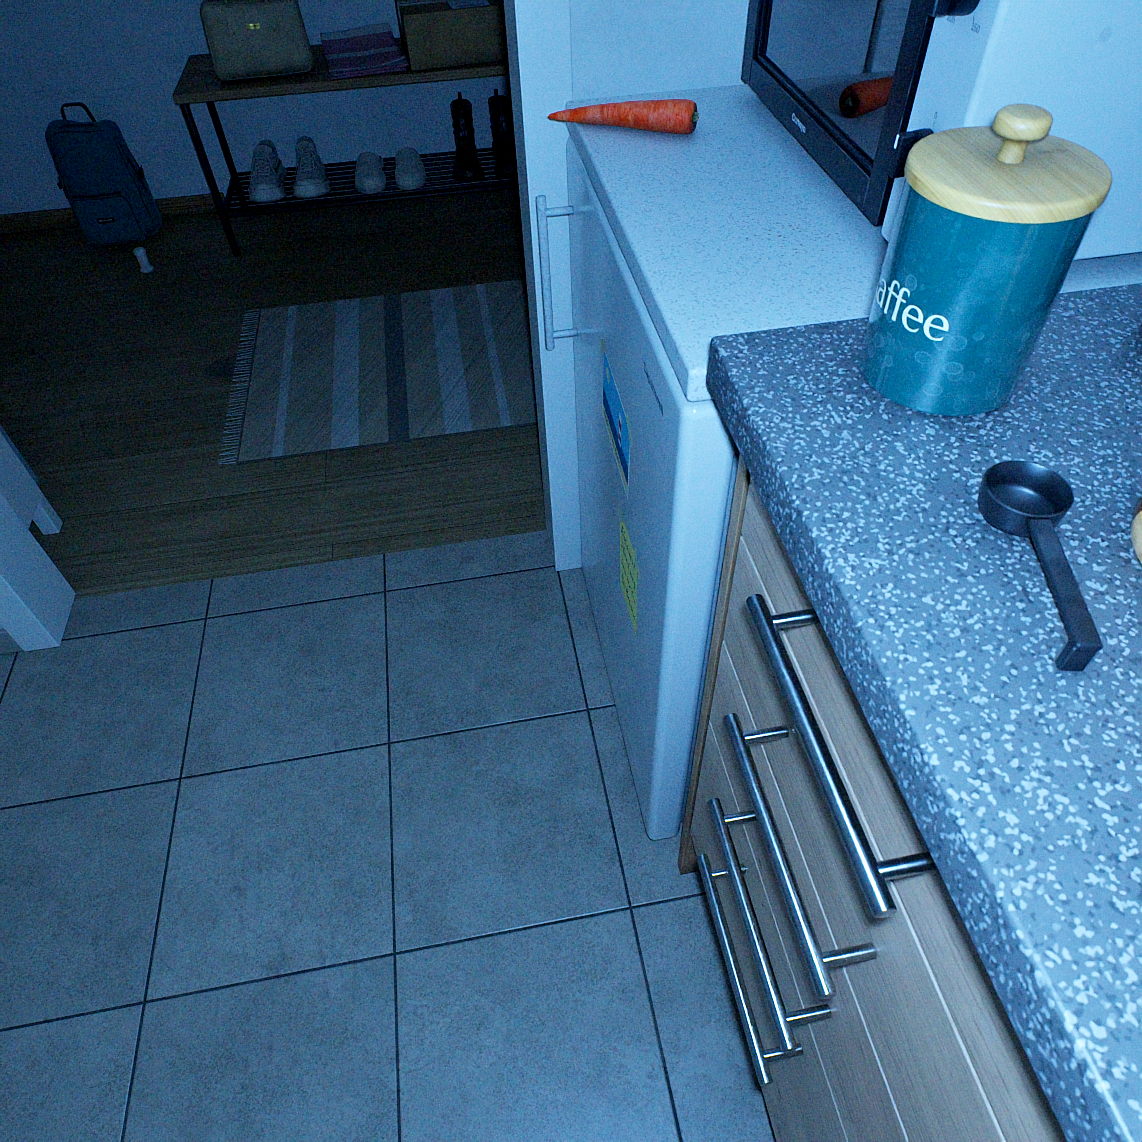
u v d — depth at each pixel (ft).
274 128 8.371
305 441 6.178
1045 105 1.816
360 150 8.666
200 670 4.817
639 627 3.218
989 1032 1.287
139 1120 3.335
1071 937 0.929
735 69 3.313
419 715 4.575
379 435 6.204
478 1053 3.464
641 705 3.473
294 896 3.923
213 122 8.127
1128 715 1.117
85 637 5.002
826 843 1.889
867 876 1.328
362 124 8.488
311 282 7.780
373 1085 3.396
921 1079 1.565
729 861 2.292
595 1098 3.346
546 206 3.279
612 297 2.747
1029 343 1.461
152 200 8.274
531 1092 3.366
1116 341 1.703
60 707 4.670
